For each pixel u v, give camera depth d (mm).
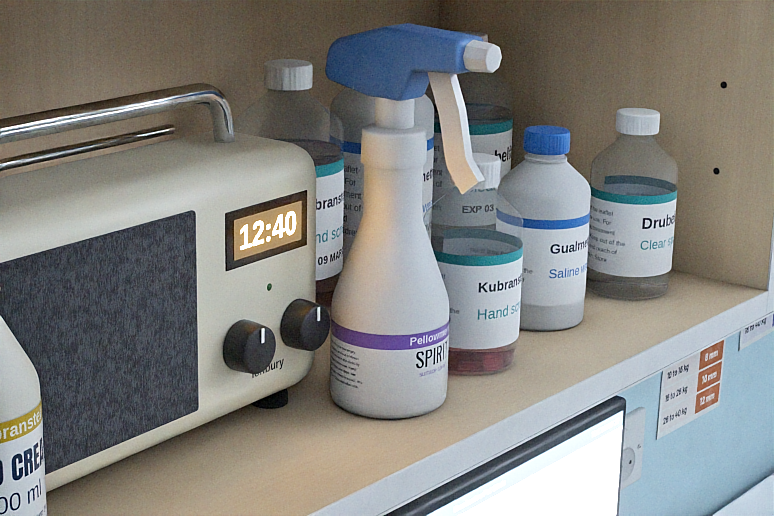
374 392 863
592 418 1360
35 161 777
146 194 752
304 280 858
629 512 1724
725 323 1075
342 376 873
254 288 824
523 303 1017
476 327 927
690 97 1129
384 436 848
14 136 719
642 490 1738
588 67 1179
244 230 807
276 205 825
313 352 882
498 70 1234
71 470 740
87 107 755
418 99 1094
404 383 862
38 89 959
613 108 1173
